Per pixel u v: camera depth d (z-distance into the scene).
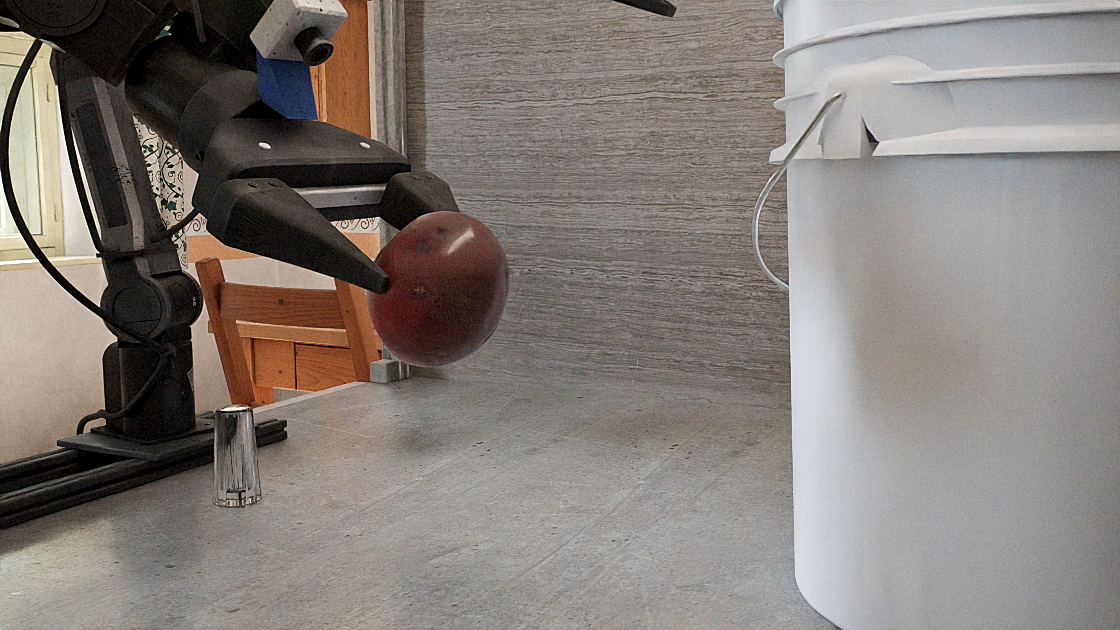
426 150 1.376
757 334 1.207
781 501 0.846
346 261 0.470
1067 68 0.471
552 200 1.303
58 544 0.749
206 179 0.487
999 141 0.482
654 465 0.959
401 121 1.375
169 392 0.954
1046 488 0.507
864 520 0.567
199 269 1.918
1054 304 0.492
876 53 0.526
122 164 0.933
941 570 0.536
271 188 0.477
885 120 0.516
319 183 0.528
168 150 4.239
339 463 0.970
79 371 4.257
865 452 0.561
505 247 1.340
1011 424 0.508
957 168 0.503
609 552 0.728
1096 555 0.507
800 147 0.555
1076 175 0.481
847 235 0.556
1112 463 0.499
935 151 0.498
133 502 0.850
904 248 0.527
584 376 1.311
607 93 1.255
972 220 0.503
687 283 1.238
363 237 4.776
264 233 0.466
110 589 0.663
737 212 1.201
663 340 1.259
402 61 1.367
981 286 0.505
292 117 0.531
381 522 0.796
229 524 0.793
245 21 0.557
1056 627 0.516
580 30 1.261
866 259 0.546
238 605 0.637
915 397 0.533
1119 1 0.465
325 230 0.473
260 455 1.001
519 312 1.342
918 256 0.522
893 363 0.540
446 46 1.345
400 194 0.560
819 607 0.613
